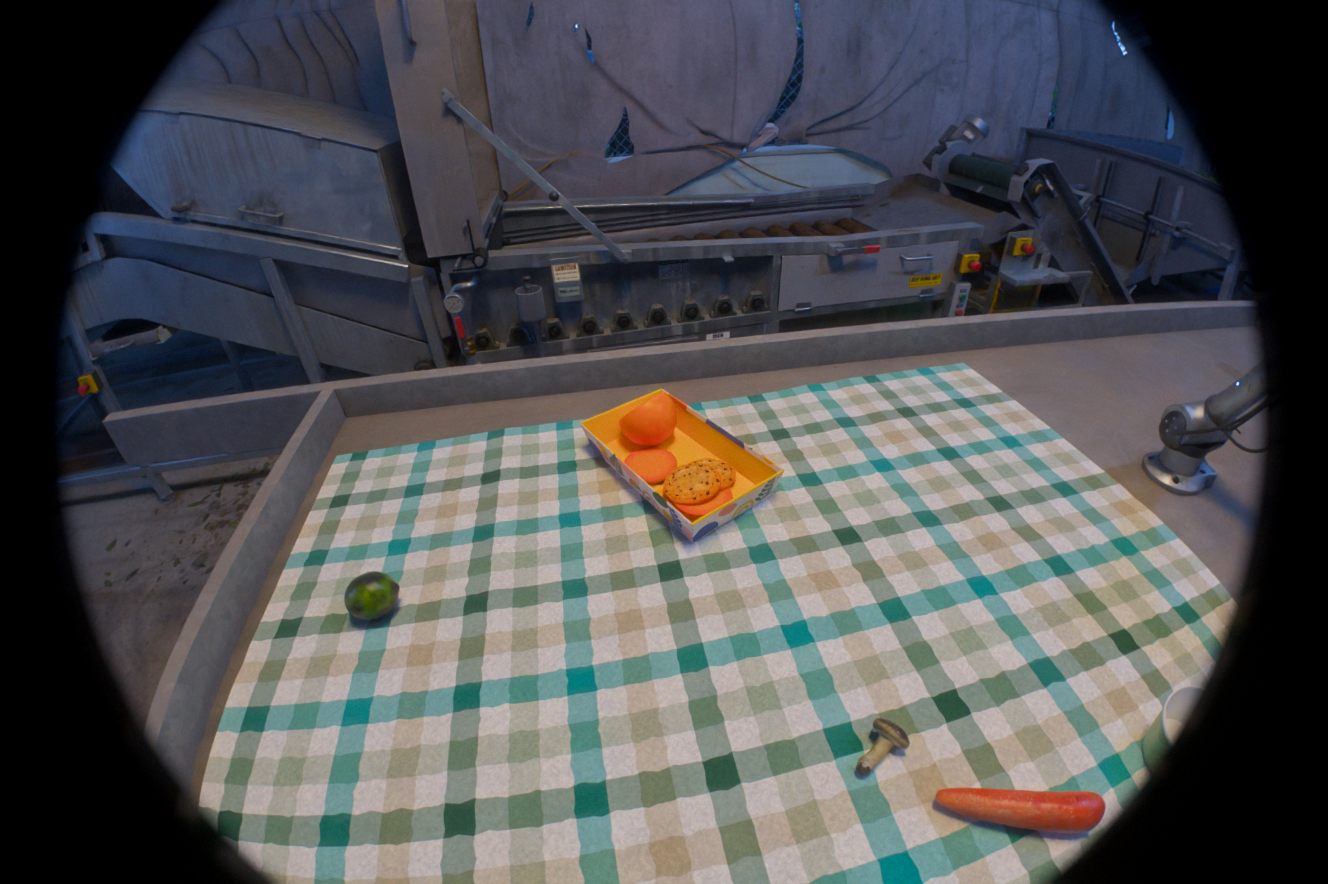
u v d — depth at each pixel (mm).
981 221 1965
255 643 594
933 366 1084
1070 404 944
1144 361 1067
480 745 496
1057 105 3097
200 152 1339
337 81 2408
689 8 2566
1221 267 1928
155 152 1295
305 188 1469
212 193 1409
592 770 478
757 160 3140
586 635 601
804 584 644
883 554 677
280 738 498
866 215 2600
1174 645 517
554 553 709
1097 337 1163
